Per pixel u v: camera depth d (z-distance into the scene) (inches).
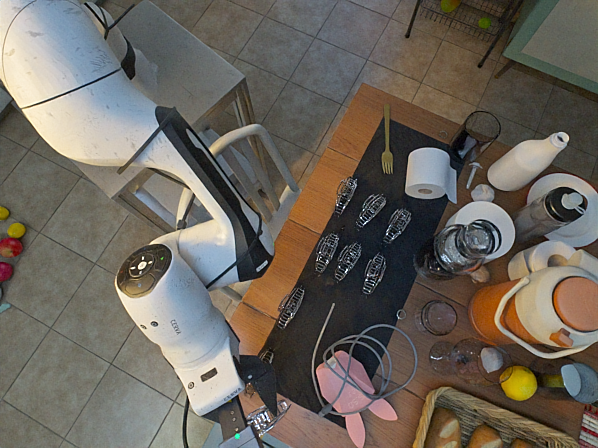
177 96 39.12
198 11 81.31
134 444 57.44
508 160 33.89
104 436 57.72
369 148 38.47
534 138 73.12
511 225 33.49
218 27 80.13
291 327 33.34
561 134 30.69
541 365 31.17
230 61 77.67
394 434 31.01
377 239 35.70
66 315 62.83
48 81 14.50
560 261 32.26
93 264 65.36
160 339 17.78
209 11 81.34
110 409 58.80
